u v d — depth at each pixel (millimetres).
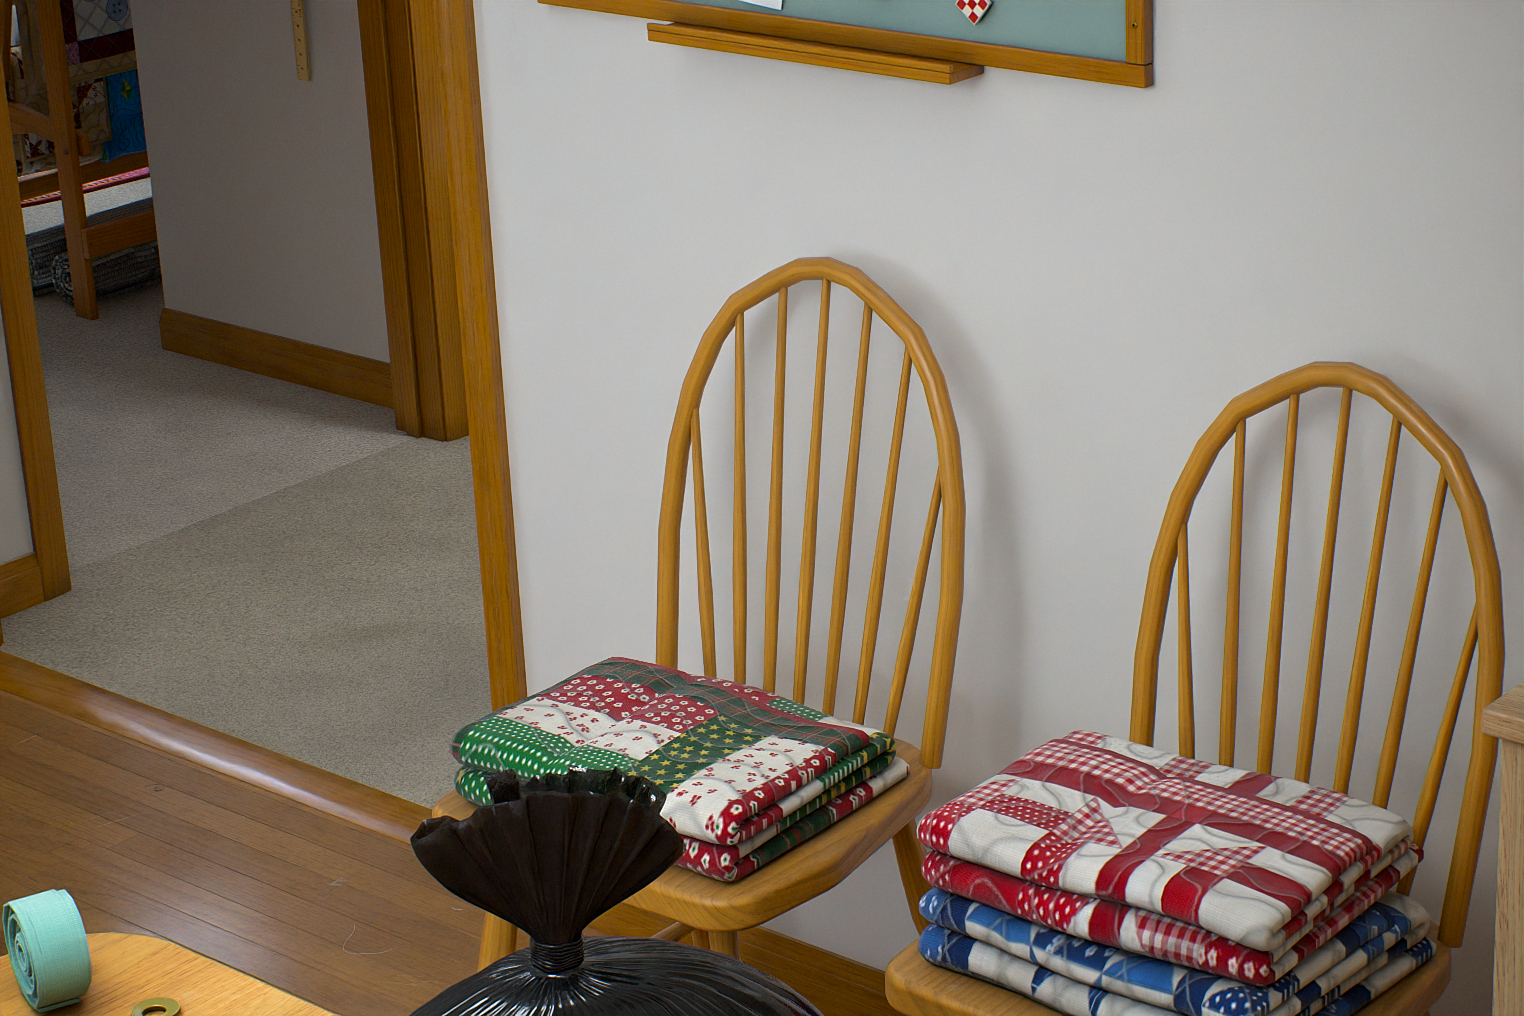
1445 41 2828
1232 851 2751
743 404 3396
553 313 3685
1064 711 3355
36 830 4283
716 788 3084
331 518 5336
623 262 3585
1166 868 2726
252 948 3946
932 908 2875
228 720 4589
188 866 4163
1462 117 2840
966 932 2854
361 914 4017
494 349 3756
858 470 3445
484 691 4643
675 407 3600
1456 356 2917
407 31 5411
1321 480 3055
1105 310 3163
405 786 4358
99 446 5731
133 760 4476
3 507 4963
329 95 5724
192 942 3968
